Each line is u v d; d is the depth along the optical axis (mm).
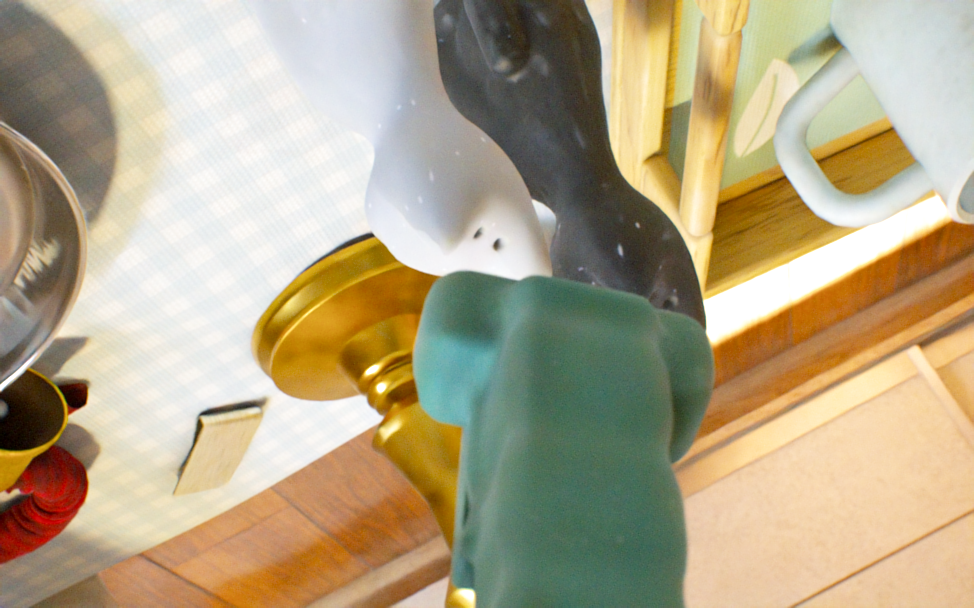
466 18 367
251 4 321
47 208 359
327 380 495
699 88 372
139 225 404
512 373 148
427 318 166
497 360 159
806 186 441
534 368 147
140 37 343
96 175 378
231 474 548
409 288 469
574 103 353
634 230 327
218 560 2027
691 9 418
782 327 2253
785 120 450
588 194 342
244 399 517
